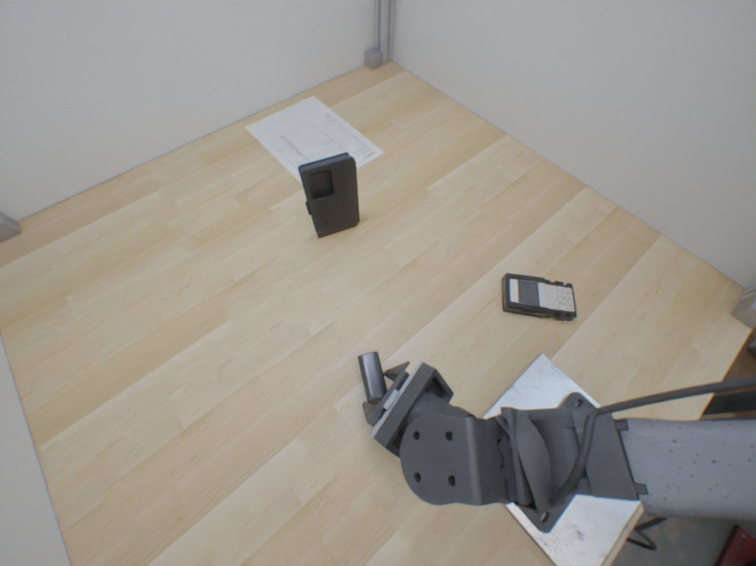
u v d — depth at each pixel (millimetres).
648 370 503
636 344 524
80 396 470
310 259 592
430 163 721
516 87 690
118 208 643
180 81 645
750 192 498
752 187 493
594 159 652
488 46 684
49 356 498
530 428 247
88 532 394
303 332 524
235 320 532
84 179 650
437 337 524
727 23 419
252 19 653
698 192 550
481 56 709
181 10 571
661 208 609
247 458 436
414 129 778
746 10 401
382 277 576
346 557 387
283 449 442
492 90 737
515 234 629
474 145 753
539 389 477
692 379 498
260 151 731
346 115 799
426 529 402
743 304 544
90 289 555
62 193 642
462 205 662
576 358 511
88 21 505
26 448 425
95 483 418
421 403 332
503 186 691
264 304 547
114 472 425
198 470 428
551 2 554
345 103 823
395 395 341
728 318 549
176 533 395
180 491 416
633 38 499
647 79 515
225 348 509
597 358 511
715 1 416
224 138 750
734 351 521
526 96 684
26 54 486
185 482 421
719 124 481
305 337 520
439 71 820
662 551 1087
